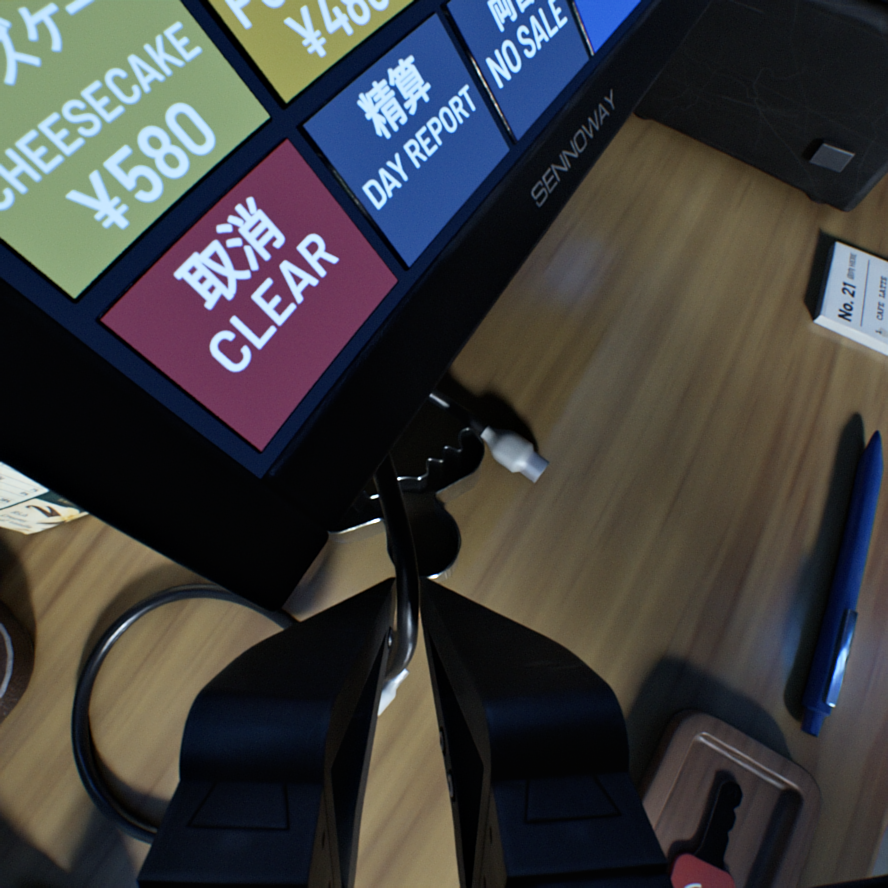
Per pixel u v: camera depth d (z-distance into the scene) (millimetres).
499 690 69
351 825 83
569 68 116
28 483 165
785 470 211
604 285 250
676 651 185
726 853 154
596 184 278
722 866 151
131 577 200
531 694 67
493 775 61
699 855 152
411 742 176
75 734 171
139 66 60
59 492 63
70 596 197
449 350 105
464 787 88
